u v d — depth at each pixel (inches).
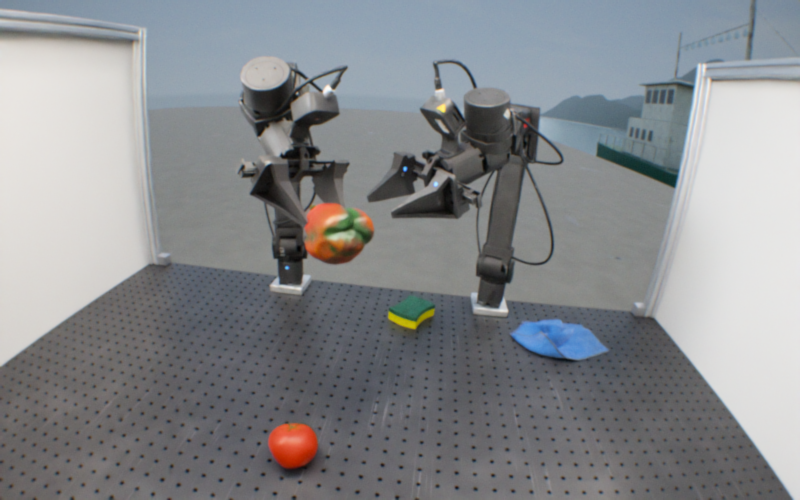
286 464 18.46
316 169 21.24
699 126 30.19
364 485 18.86
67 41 24.83
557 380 27.71
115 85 31.76
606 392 26.38
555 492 18.60
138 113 35.26
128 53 32.43
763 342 21.54
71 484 15.58
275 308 34.88
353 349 30.15
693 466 19.38
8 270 22.91
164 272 39.57
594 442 21.91
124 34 29.97
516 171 32.47
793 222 19.68
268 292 37.54
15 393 20.19
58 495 14.76
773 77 20.49
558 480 19.34
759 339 21.99
